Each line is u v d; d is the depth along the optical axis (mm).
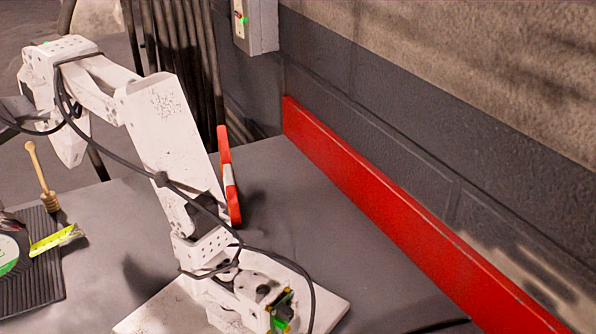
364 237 611
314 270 564
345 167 661
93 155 813
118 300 528
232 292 446
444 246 508
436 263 529
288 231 622
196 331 481
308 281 481
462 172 475
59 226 633
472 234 486
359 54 582
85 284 547
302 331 480
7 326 498
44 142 2540
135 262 577
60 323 501
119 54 3644
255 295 425
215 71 978
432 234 522
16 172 2301
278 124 886
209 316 482
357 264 571
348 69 614
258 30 747
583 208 362
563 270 395
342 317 507
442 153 494
